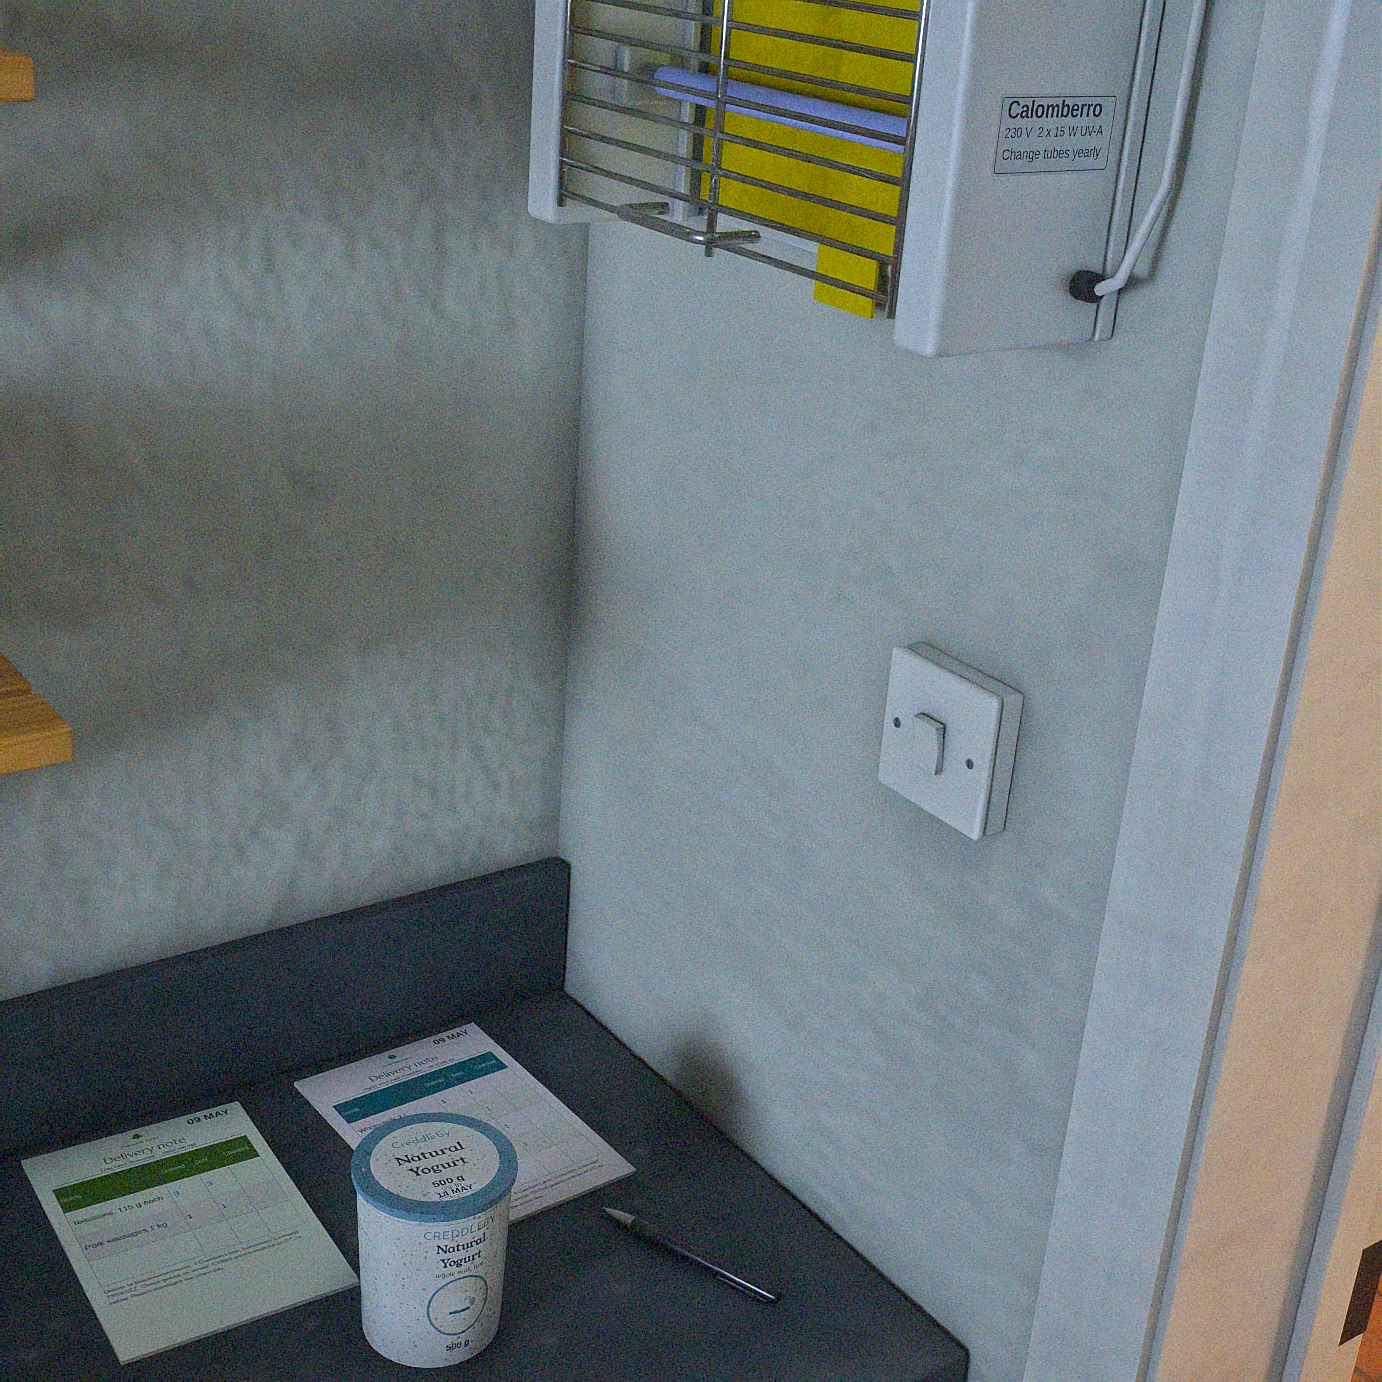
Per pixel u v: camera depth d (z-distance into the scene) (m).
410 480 1.316
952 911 1.142
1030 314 0.924
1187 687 0.941
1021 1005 1.107
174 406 1.199
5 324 1.122
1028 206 0.898
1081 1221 1.069
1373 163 0.818
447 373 1.303
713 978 1.364
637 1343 1.182
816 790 1.228
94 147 1.115
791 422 1.184
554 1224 1.278
